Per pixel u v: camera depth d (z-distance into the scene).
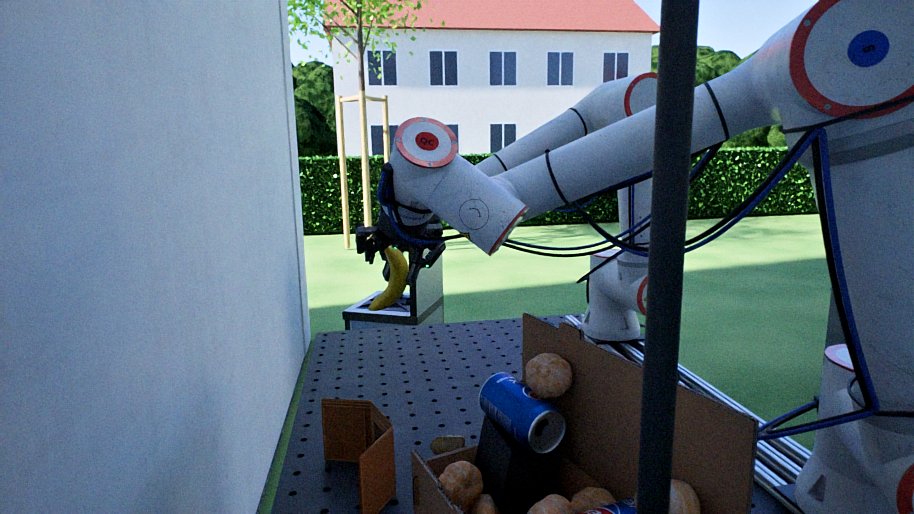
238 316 1.719
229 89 1.740
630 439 0.599
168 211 1.164
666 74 0.261
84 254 0.816
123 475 0.906
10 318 0.643
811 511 0.685
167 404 1.108
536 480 0.661
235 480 1.594
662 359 0.285
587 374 0.657
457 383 1.166
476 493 0.668
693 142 0.653
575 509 0.609
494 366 1.254
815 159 0.470
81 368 0.793
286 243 2.758
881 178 0.472
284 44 2.936
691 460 0.524
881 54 0.444
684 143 0.264
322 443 0.936
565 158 0.699
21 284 0.666
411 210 0.705
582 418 0.674
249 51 2.075
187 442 1.213
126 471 0.917
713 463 0.501
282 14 2.914
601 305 1.345
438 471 0.724
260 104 2.244
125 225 0.956
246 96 1.985
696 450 0.518
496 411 0.689
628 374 0.592
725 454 0.488
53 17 0.763
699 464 0.516
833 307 2.661
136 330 0.981
